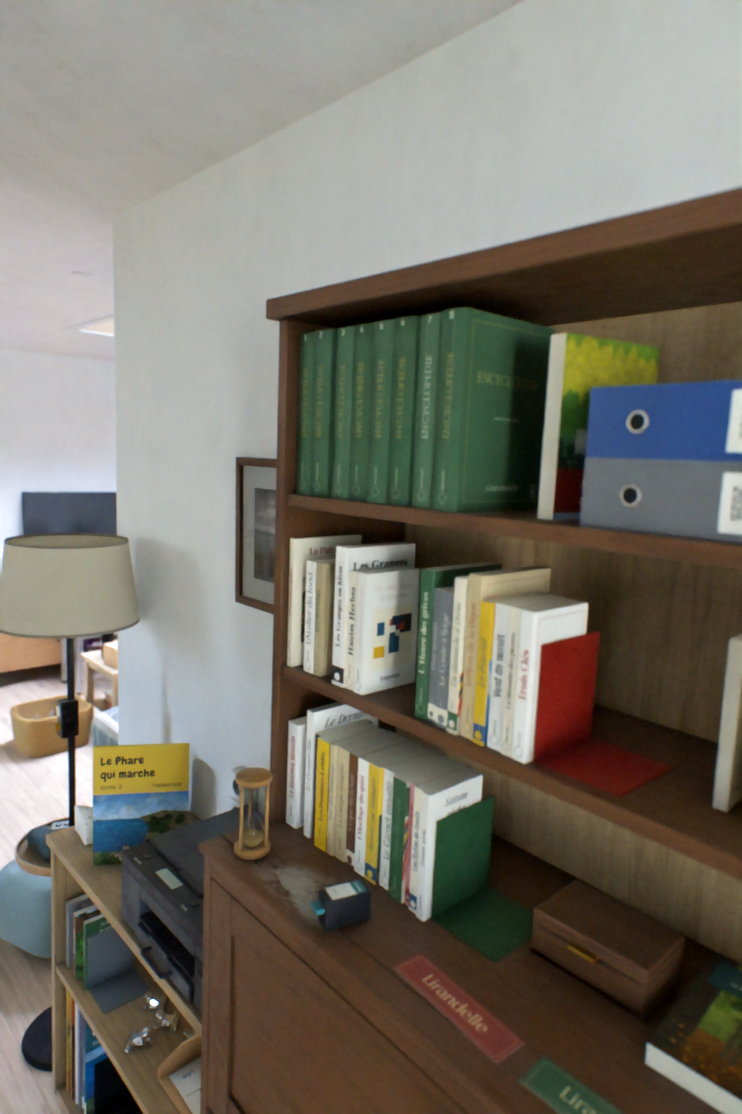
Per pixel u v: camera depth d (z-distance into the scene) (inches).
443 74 48.30
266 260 64.66
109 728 126.01
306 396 43.77
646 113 38.33
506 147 44.94
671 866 38.97
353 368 40.66
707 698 36.91
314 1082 38.36
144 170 72.21
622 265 29.01
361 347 39.86
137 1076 64.23
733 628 35.73
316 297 40.10
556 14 41.90
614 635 40.52
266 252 64.58
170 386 79.72
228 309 69.87
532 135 43.52
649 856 39.87
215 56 50.87
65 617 75.82
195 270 74.01
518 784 46.24
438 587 37.18
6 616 76.59
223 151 66.70
